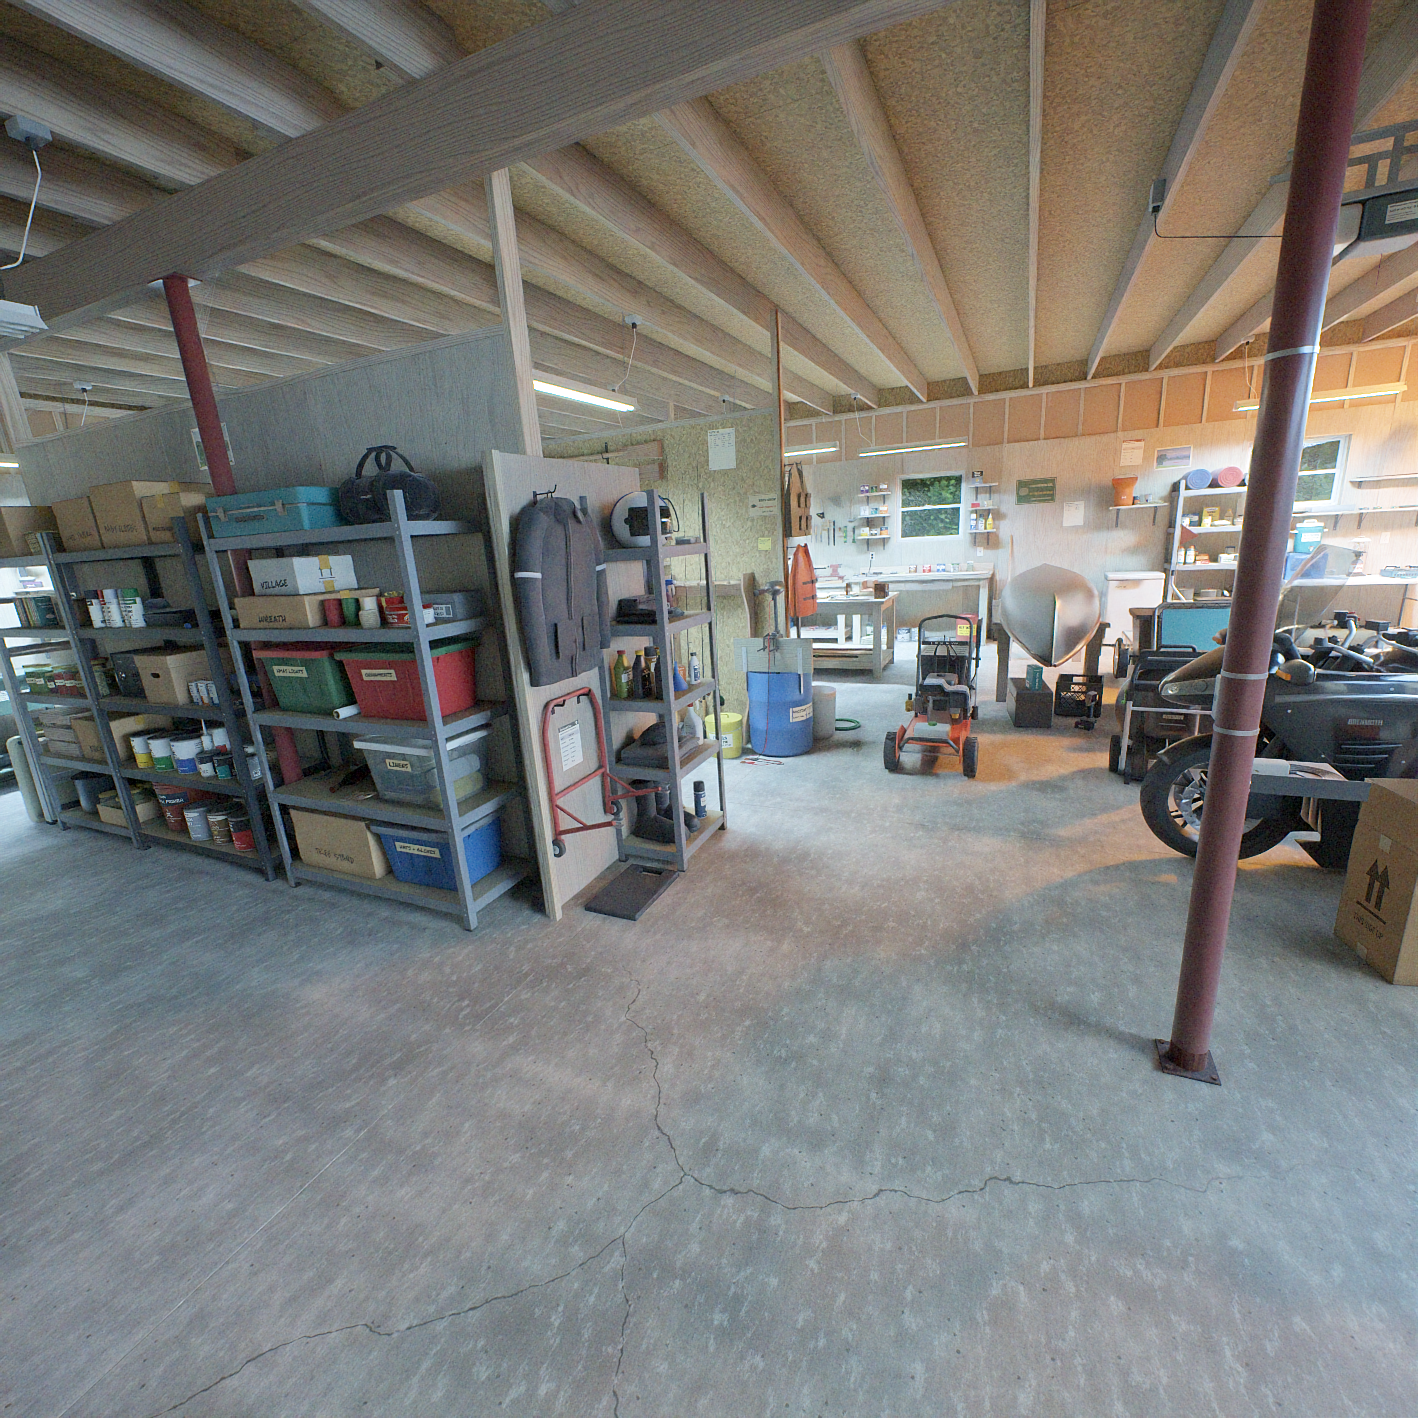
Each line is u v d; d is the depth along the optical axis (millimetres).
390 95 2179
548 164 2756
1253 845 2975
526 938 2838
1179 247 4589
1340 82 1330
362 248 3346
